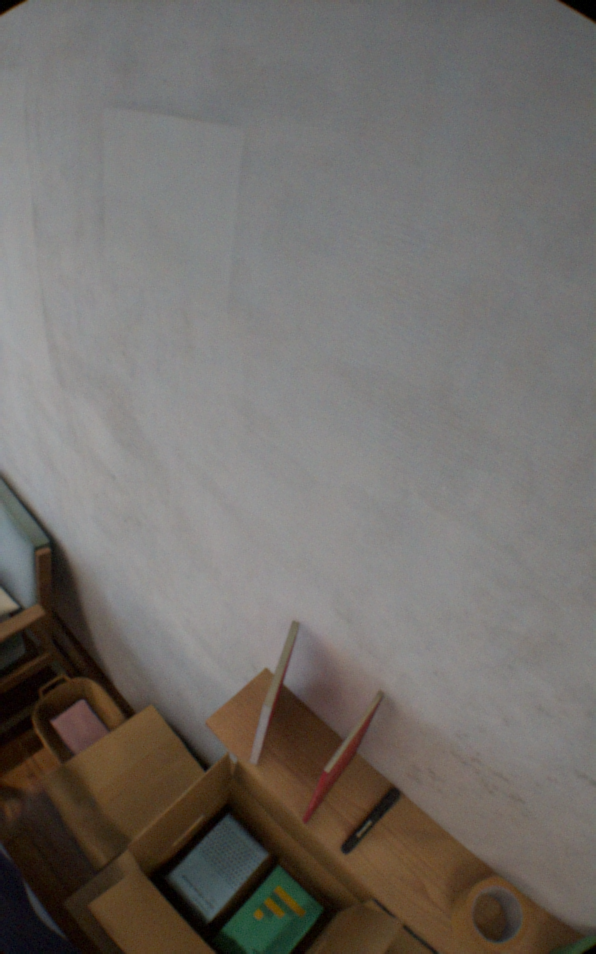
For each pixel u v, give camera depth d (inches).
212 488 29.62
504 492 16.52
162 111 19.87
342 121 14.88
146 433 32.60
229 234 20.30
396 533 20.73
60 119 25.22
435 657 22.15
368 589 23.45
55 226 30.20
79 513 49.96
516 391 14.85
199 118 18.70
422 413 17.50
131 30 18.94
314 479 22.91
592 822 19.30
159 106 19.86
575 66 10.02
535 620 17.64
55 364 38.84
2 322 44.20
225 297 22.05
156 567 41.12
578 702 17.63
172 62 18.32
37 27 23.24
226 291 21.85
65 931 49.85
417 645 22.66
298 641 29.96
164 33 17.88
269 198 18.14
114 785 49.24
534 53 10.49
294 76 15.22
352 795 28.42
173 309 25.07
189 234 21.97
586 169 11.08
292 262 18.69
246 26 15.43
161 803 48.77
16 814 59.58
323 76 14.57
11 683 63.59
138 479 36.44
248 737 30.27
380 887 24.54
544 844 22.01
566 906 22.65
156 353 27.84
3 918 21.79
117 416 34.61
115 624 58.02
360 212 15.90
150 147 21.32
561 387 13.86
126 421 33.94
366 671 26.32
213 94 17.72
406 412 17.94
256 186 18.31
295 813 27.13
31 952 20.19
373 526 21.50
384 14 12.38
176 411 28.87
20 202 32.41
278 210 18.10
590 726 17.63
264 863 39.61
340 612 25.76
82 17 20.54
